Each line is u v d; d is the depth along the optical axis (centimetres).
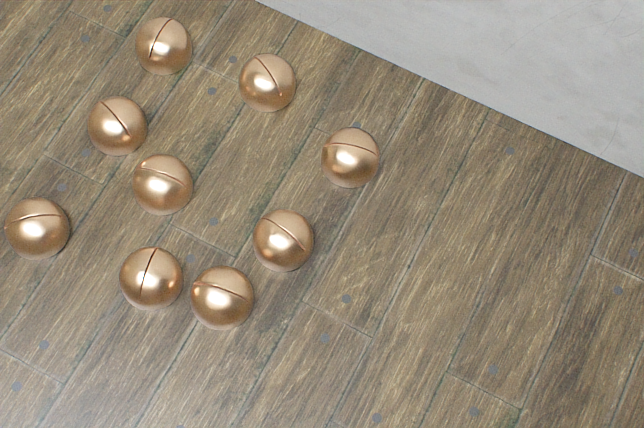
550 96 77.8
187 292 60.1
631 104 73.7
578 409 57.8
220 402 57.4
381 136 64.9
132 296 58.3
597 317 60.1
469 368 58.6
